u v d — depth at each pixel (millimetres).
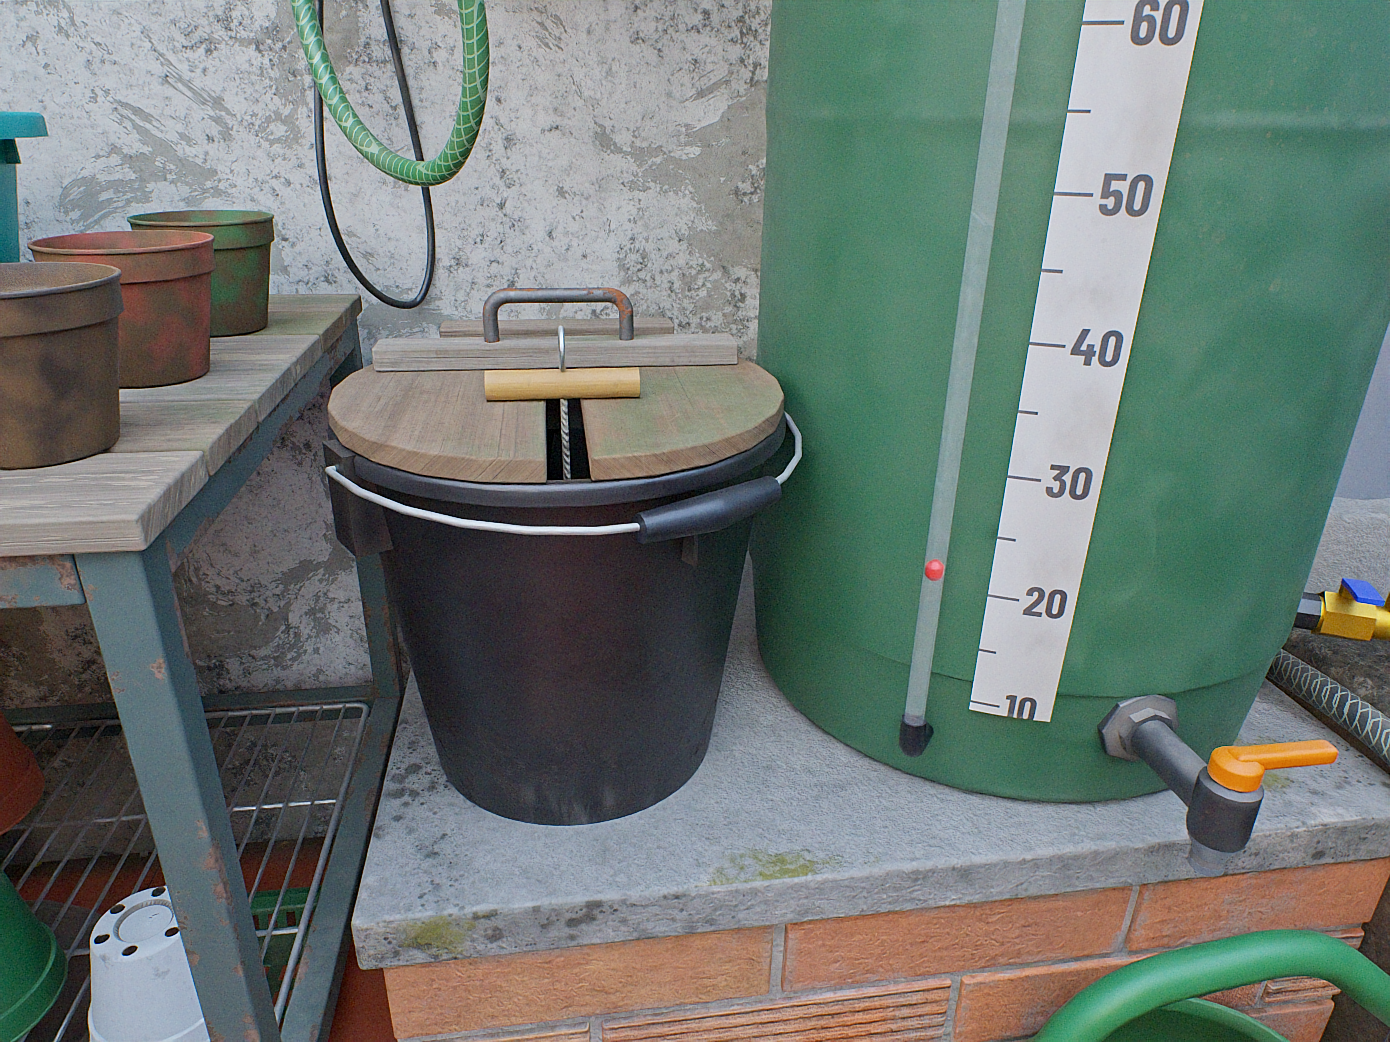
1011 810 622
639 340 626
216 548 904
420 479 471
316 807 1041
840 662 643
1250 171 449
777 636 709
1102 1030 482
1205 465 512
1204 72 431
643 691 559
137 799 1002
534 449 468
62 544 357
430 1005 571
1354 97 442
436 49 762
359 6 742
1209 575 544
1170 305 475
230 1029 475
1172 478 513
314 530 913
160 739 402
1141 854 600
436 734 615
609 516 485
